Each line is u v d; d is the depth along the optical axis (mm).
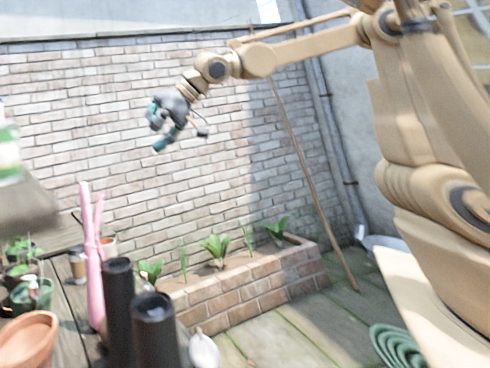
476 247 700
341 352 2005
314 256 2450
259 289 2243
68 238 1734
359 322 2187
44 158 2264
